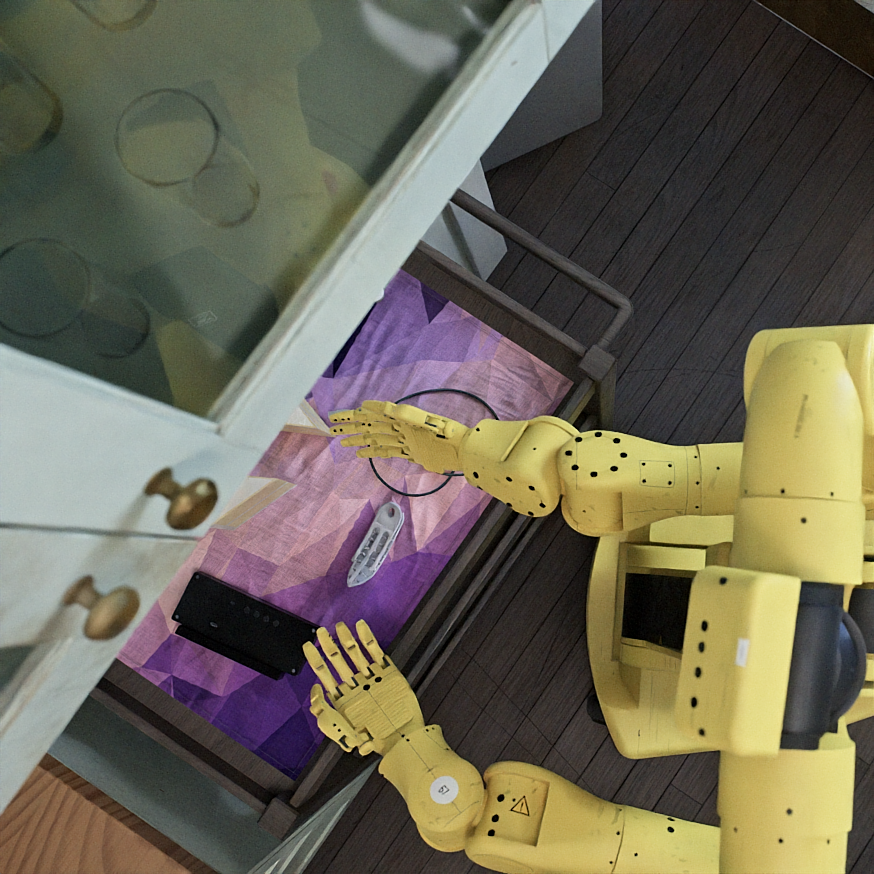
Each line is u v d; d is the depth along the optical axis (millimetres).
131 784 1195
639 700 1644
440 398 1266
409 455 1128
